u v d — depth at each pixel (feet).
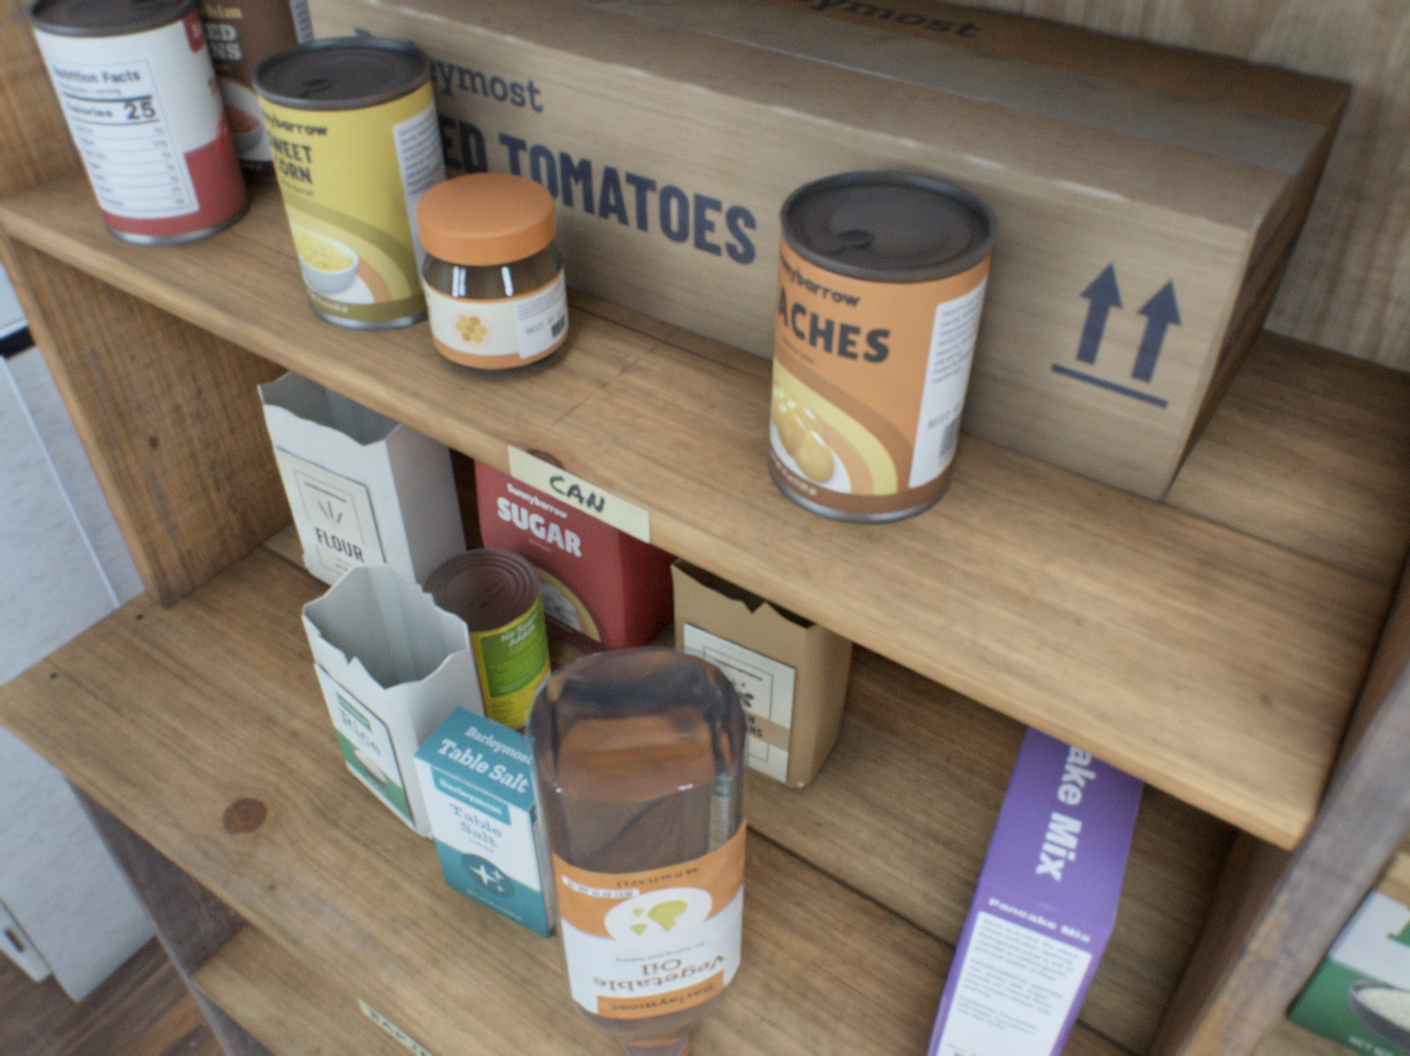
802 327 1.384
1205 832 2.443
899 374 1.370
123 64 1.865
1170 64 1.663
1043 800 1.716
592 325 1.879
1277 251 1.553
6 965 5.270
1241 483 1.592
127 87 1.888
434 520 2.762
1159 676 1.333
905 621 1.395
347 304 1.838
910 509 1.526
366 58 1.770
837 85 1.603
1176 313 1.394
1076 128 1.500
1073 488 1.581
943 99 1.568
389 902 2.314
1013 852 1.651
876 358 1.356
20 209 2.163
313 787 2.516
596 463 1.617
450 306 1.673
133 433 2.632
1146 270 1.386
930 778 2.541
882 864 2.383
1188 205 1.342
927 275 1.286
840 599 1.431
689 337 1.854
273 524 3.091
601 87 1.689
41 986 5.197
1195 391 1.435
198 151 2.005
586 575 2.573
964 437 1.664
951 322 1.348
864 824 2.453
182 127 1.966
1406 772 1.100
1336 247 1.752
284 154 1.702
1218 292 1.353
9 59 2.121
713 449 1.641
